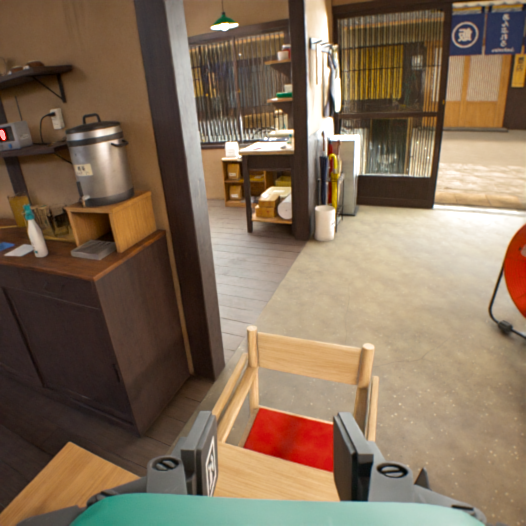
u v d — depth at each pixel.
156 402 1.671
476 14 2.826
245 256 3.151
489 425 1.394
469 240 2.918
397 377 1.716
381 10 3.057
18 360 1.886
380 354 1.875
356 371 0.908
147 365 1.571
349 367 0.911
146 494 0.091
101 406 1.676
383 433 1.455
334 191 3.325
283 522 0.075
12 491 1.412
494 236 2.930
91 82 1.403
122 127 1.433
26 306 1.602
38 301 1.519
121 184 1.356
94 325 1.399
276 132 3.997
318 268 2.800
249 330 0.988
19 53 1.508
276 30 3.603
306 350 0.944
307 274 2.738
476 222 3.233
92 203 1.357
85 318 1.407
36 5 1.353
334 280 2.611
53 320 1.538
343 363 0.914
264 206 3.530
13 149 1.587
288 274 2.773
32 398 1.897
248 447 0.961
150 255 1.492
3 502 1.370
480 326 1.949
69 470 0.686
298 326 2.185
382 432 1.460
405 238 3.096
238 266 2.996
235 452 0.781
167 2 1.131
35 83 1.543
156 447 1.546
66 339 1.556
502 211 3.406
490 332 1.892
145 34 1.201
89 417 1.740
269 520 0.076
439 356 1.795
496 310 2.052
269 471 0.730
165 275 1.606
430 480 1.242
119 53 1.287
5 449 1.609
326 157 3.152
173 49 1.197
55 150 1.403
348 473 0.119
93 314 1.360
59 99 1.520
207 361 1.814
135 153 1.461
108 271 1.279
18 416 1.789
